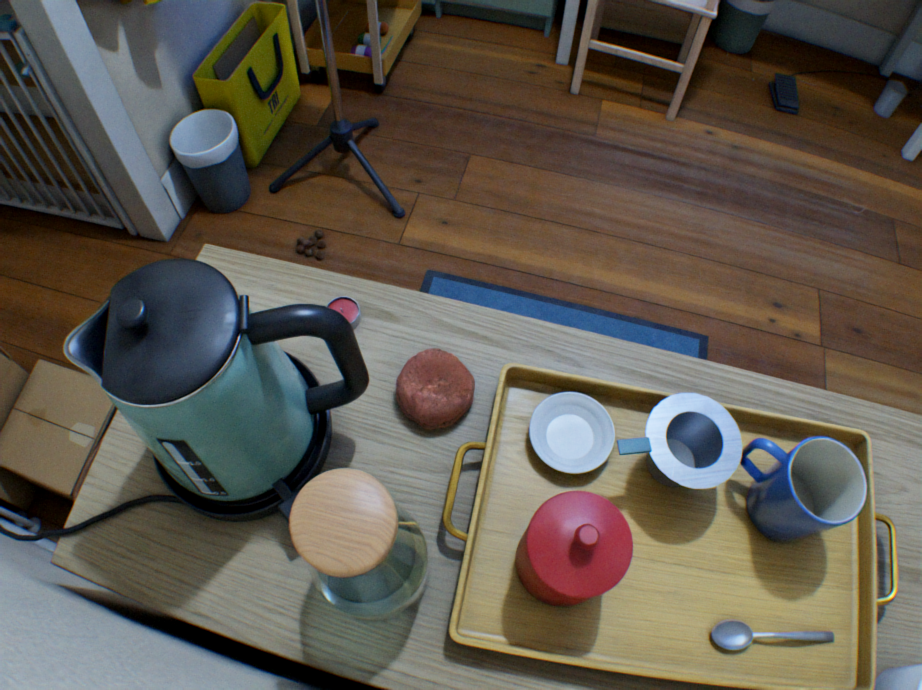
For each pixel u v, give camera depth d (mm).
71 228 1790
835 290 1753
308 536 353
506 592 540
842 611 530
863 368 1629
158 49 1475
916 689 434
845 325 1695
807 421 598
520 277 1734
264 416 478
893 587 516
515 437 610
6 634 235
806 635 511
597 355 661
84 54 1205
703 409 556
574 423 613
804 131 2091
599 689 505
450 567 554
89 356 429
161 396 391
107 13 1243
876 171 2017
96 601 573
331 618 529
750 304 1717
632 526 571
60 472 1196
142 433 441
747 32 2191
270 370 475
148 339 404
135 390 390
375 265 1740
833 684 498
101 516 553
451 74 2146
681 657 514
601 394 629
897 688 460
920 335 1689
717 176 1952
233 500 543
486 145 1976
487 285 1712
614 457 603
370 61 1941
